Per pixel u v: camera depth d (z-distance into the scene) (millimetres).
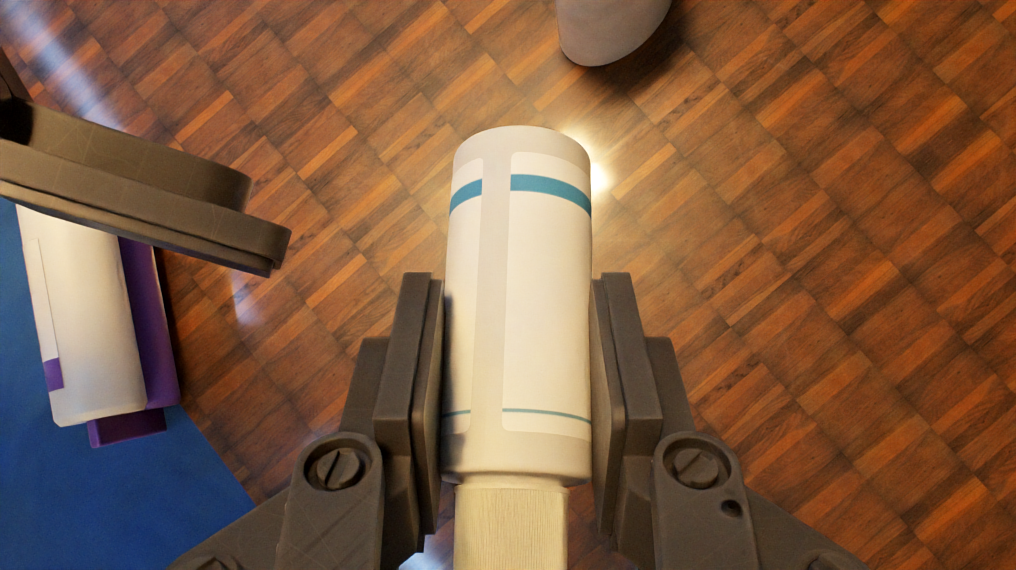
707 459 104
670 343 131
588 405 136
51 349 404
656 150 467
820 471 443
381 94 489
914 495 436
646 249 463
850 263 450
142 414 454
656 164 467
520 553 123
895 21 458
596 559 452
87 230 417
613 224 467
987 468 433
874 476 439
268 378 483
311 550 90
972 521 432
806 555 95
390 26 492
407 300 128
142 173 107
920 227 447
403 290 130
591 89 475
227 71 502
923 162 450
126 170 107
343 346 479
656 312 460
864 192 452
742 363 452
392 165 485
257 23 502
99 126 105
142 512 487
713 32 469
